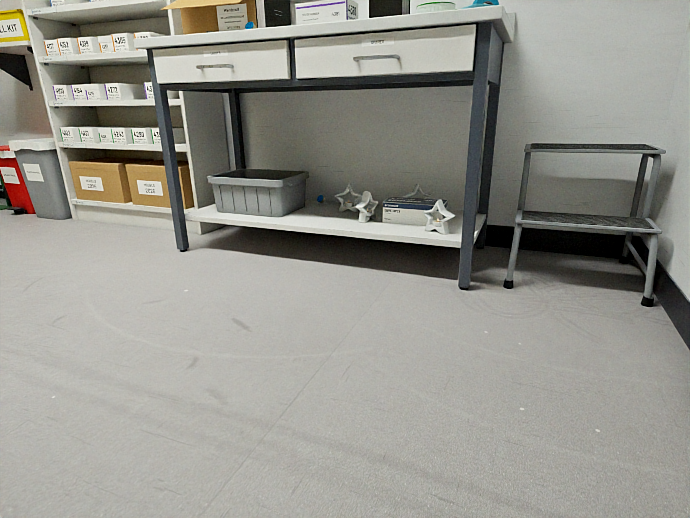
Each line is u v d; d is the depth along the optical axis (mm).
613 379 1074
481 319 1376
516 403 992
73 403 1020
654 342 1235
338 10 1507
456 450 860
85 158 2695
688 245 1304
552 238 1958
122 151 2753
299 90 2145
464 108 1939
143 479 808
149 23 2397
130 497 772
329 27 1458
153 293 1611
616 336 1268
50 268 1884
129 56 2162
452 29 1336
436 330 1313
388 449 865
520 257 1922
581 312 1414
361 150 2177
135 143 2351
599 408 974
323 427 926
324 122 2207
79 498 774
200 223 2319
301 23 1578
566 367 1123
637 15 1626
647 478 796
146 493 779
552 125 1831
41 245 2203
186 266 1880
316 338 1279
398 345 1235
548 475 802
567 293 1554
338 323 1365
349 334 1298
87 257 2015
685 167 1412
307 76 1554
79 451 878
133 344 1266
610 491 770
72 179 2634
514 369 1117
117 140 2378
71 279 1758
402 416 955
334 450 864
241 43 1613
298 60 1549
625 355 1174
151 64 1807
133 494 778
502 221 2023
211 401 1014
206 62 1691
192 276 1767
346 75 1501
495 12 1268
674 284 1360
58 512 749
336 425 931
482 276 1718
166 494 776
